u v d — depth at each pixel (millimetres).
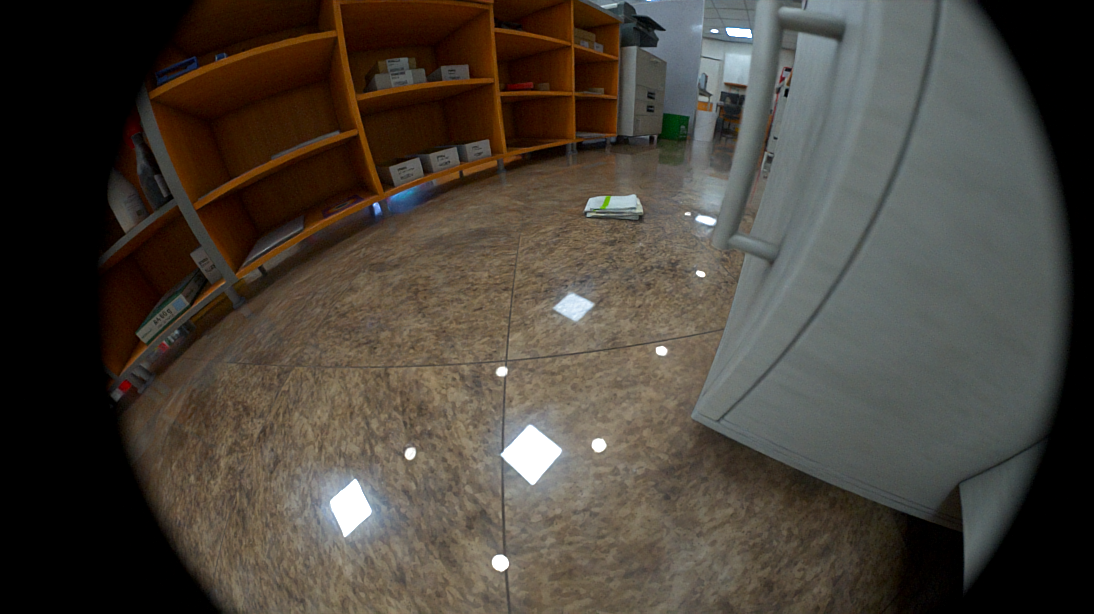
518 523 157
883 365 61
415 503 157
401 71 507
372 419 215
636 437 221
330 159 712
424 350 299
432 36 696
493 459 201
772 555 115
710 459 196
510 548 140
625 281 412
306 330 309
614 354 301
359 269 460
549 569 128
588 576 124
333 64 411
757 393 114
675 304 368
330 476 153
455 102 962
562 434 225
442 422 226
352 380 250
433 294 390
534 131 1398
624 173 974
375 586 88
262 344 269
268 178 513
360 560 101
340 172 775
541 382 271
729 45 4258
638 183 860
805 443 106
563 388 265
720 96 5122
